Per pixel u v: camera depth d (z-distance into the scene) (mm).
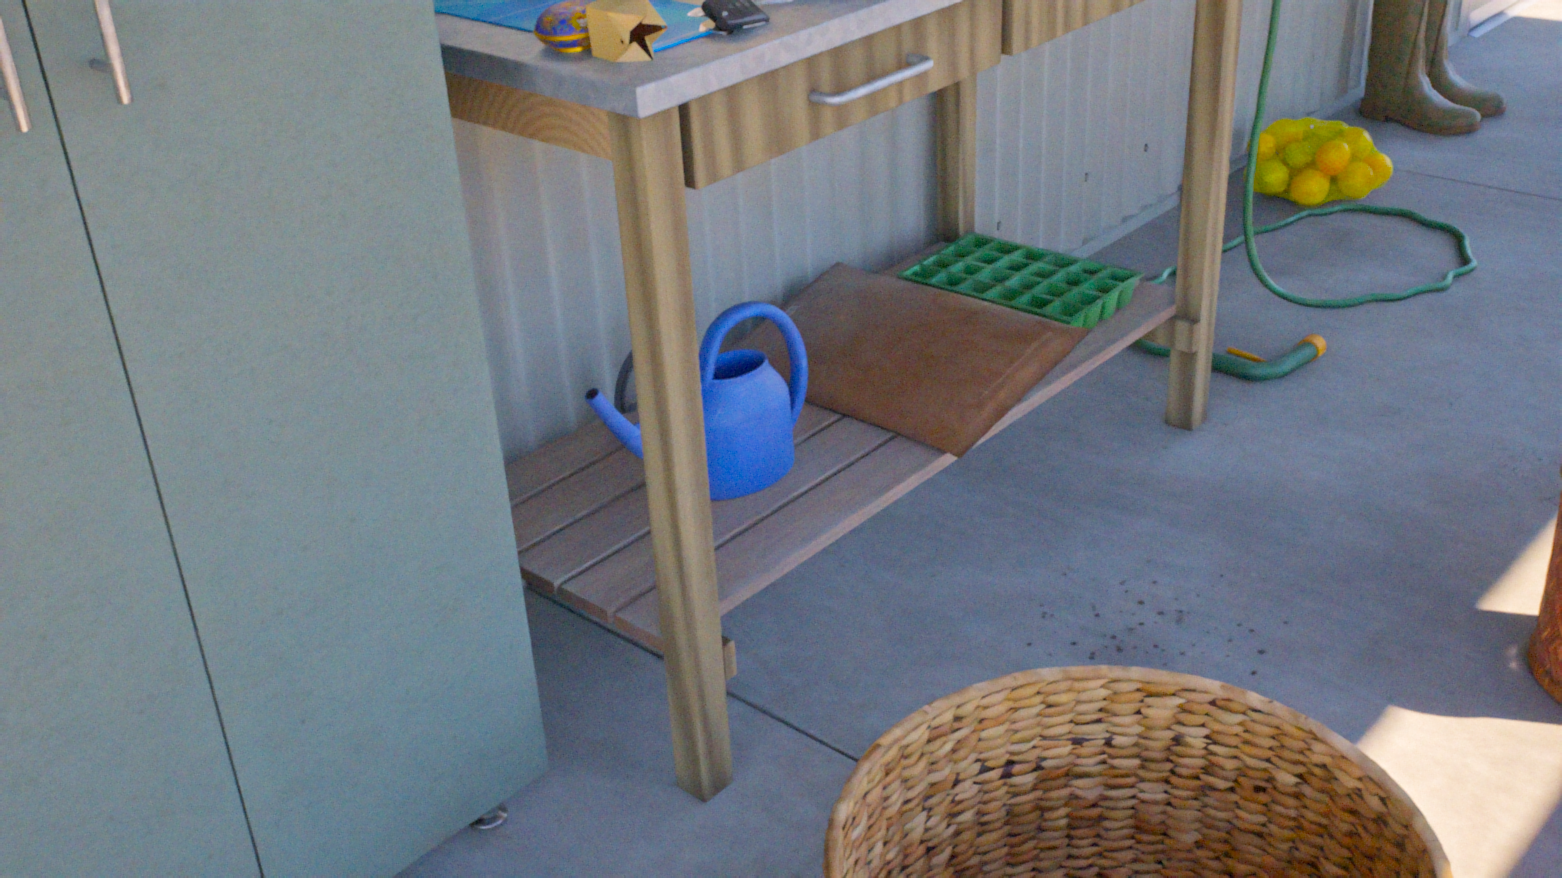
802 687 2123
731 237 2500
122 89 1224
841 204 2703
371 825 1695
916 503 2514
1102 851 1635
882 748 1446
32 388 1283
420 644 1672
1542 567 2276
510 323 2209
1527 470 2506
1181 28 3367
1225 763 1526
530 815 1934
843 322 2422
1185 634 2181
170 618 1439
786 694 2112
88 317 1300
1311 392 2765
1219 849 1576
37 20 1204
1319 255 3274
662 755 2018
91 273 1292
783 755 2005
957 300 2423
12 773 1368
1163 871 1626
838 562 2379
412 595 1645
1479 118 3840
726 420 2068
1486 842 1815
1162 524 2424
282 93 1371
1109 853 1634
